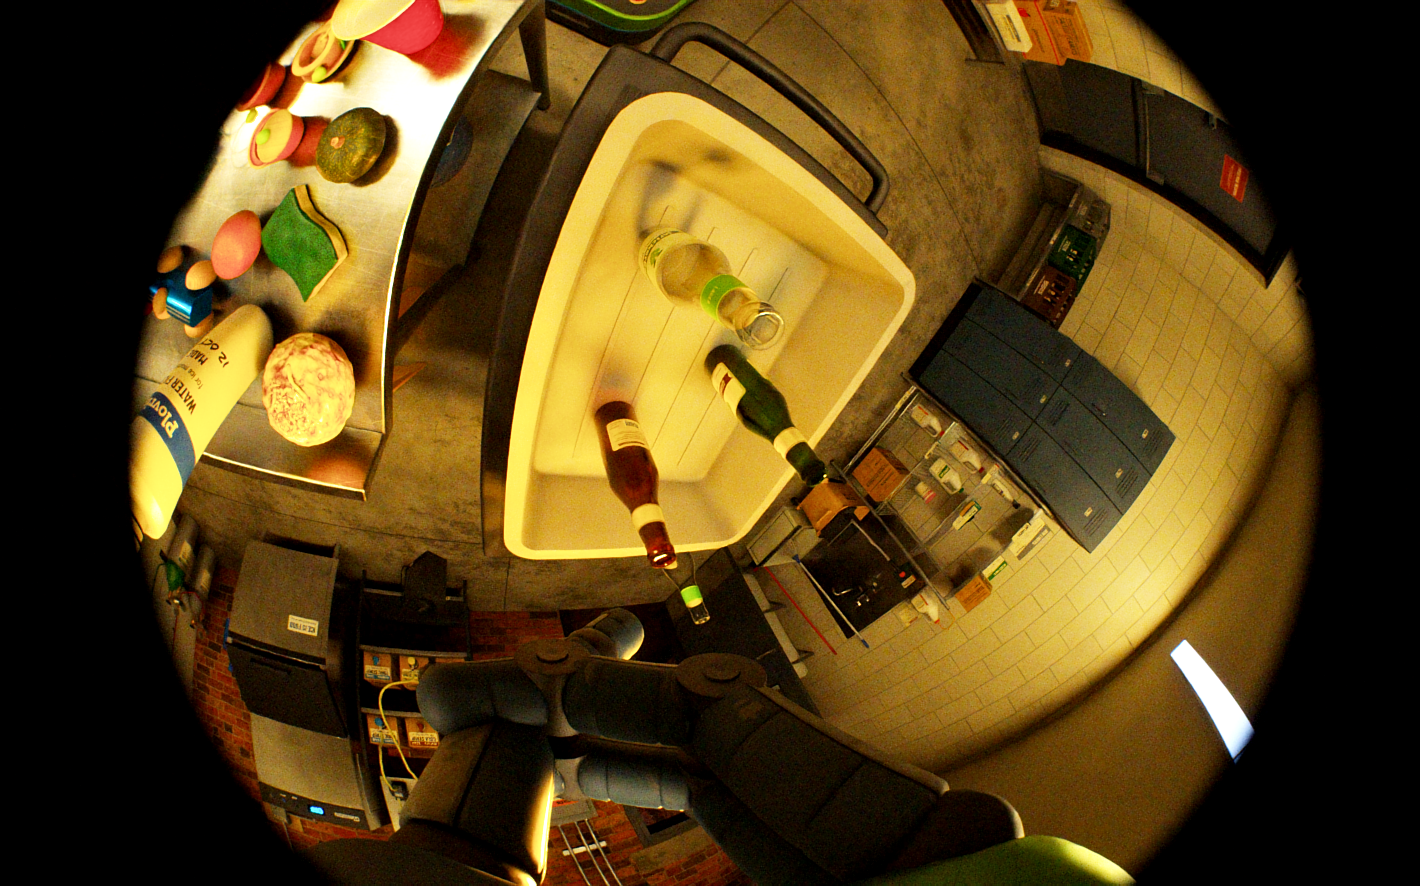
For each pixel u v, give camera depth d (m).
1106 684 0.930
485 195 0.559
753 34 0.575
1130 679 0.727
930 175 1.219
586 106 0.190
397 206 0.158
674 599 3.132
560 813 1.126
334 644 0.729
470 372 1.059
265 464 0.128
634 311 0.366
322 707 0.447
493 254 0.838
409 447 1.085
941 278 1.789
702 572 2.951
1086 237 1.182
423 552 1.467
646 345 0.403
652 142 0.195
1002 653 1.687
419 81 0.083
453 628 1.827
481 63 0.107
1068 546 1.513
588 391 0.410
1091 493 1.201
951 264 1.734
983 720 1.589
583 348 0.368
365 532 1.164
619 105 0.202
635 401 0.451
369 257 0.169
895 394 2.460
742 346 0.466
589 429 0.449
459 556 1.629
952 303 2.008
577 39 0.435
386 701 1.046
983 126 1.019
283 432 0.129
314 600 0.733
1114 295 1.260
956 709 1.795
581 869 0.833
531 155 0.676
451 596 1.638
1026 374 1.594
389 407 0.287
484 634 1.965
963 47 0.605
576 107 0.188
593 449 0.475
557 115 0.617
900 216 1.360
